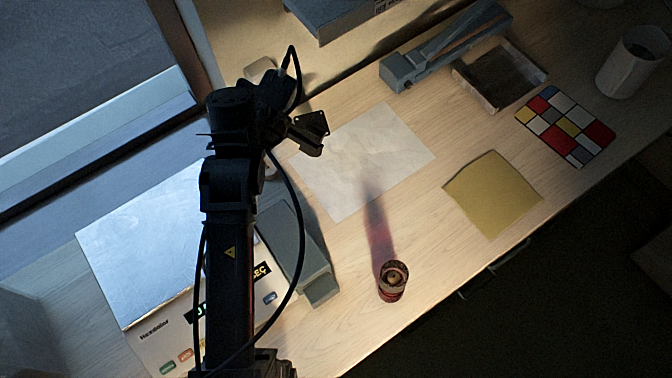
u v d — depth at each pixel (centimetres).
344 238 110.8
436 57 126.9
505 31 134.6
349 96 127.4
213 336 57.1
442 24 136.6
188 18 102.4
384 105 125.8
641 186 199.2
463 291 164.6
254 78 107.1
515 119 122.4
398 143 120.8
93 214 124.6
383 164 118.5
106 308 106.2
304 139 75.1
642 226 192.7
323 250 109.8
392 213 113.0
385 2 76.3
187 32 113.9
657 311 178.7
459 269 106.7
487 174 116.0
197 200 103.6
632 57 111.5
